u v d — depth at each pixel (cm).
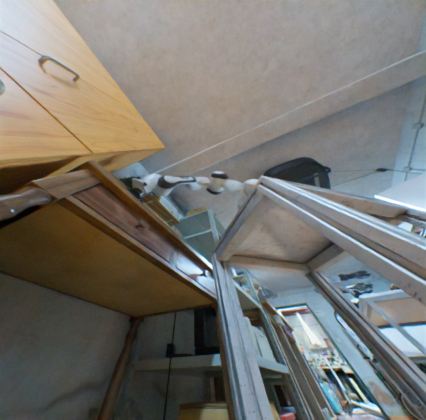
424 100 147.7
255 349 69.1
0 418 35.2
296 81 148.9
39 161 26.2
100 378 53.3
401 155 191.8
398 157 196.0
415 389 25.3
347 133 179.0
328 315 368.2
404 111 165.3
